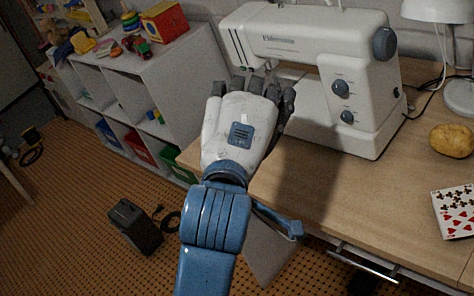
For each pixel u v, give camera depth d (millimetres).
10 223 2443
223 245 501
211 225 487
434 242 714
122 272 1868
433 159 861
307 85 1074
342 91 813
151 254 1903
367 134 870
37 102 3840
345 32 765
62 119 3320
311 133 984
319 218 843
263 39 918
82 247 2076
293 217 894
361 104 826
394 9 1137
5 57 3844
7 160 3084
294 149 1026
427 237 727
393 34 770
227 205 497
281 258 1622
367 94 805
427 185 816
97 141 2848
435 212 755
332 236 885
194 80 1780
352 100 836
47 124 3352
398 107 922
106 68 1850
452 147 806
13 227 2400
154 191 2244
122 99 1954
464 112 918
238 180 564
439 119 945
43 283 1955
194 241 497
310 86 1067
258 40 931
